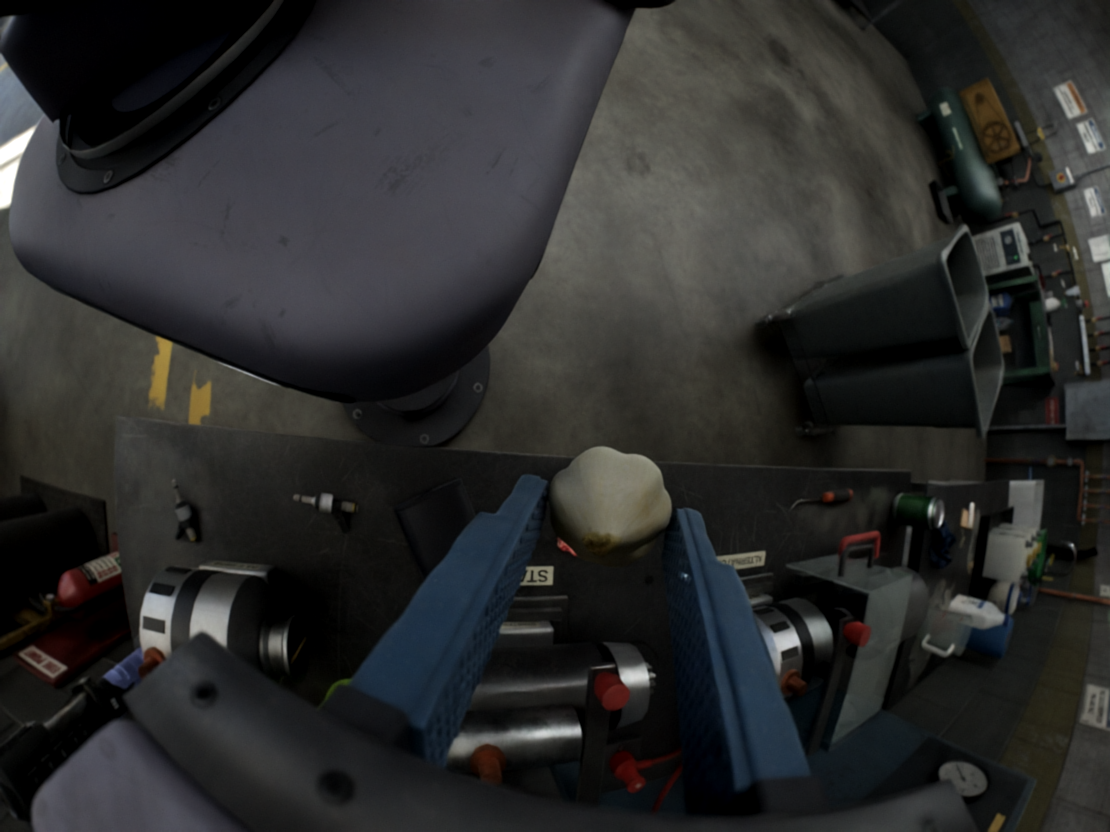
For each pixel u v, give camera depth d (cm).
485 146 9.9
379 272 9.1
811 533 61.7
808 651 40.8
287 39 7.6
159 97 6.2
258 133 7.8
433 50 9.4
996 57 161.1
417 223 9.4
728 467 55.7
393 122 9.1
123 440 30.2
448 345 10.7
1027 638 80.0
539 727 29.6
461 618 7.9
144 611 20.7
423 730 5.3
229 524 35.6
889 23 249.1
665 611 52.3
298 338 8.6
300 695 37.0
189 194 7.1
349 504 39.6
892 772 40.2
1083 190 120.2
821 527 62.6
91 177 5.3
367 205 8.9
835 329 123.2
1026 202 193.1
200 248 7.4
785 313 139.2
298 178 8.3
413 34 9.1
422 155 9.4
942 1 172.6
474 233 9.8
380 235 9.1
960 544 88.7
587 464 14.8
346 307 8.8
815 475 62.0
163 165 6.6
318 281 8.6
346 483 40.5
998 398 255.8
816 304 127.6
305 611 38.2
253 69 7.3
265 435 37.5
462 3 9.6
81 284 6.0
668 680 52.4
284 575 37.6
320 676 38.1
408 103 9.2
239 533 36.0
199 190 7.2
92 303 6.9
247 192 7.8
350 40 8.5
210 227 7.5
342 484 40.3
